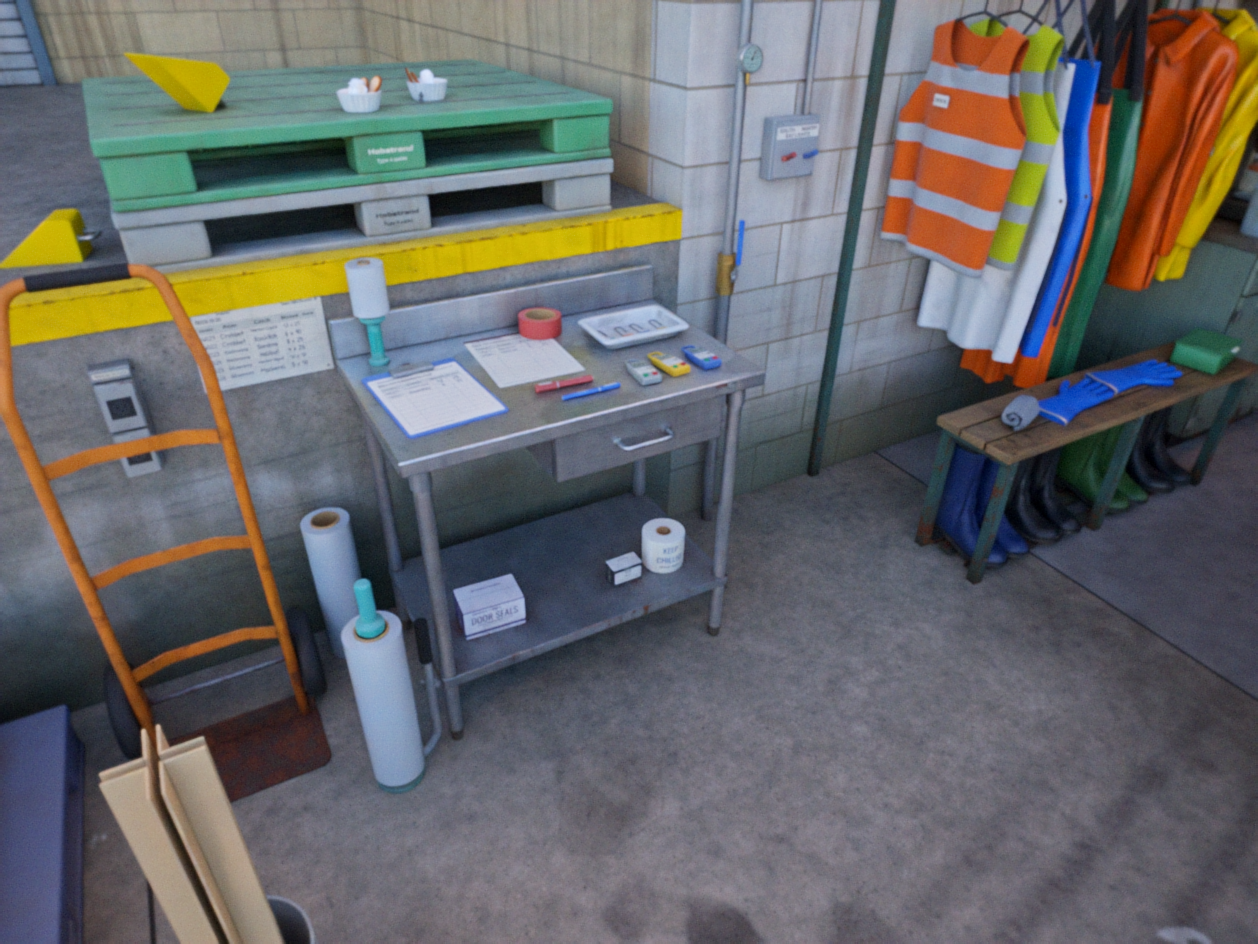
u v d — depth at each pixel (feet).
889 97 8.302
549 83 7.906
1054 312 9.118
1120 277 9.453
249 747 6.822
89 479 6.286
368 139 6.307
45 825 5.685
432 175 6.674
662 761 6.773
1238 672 7.685
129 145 5.546
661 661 7.723
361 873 5.927
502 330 7.090
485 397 5.994
